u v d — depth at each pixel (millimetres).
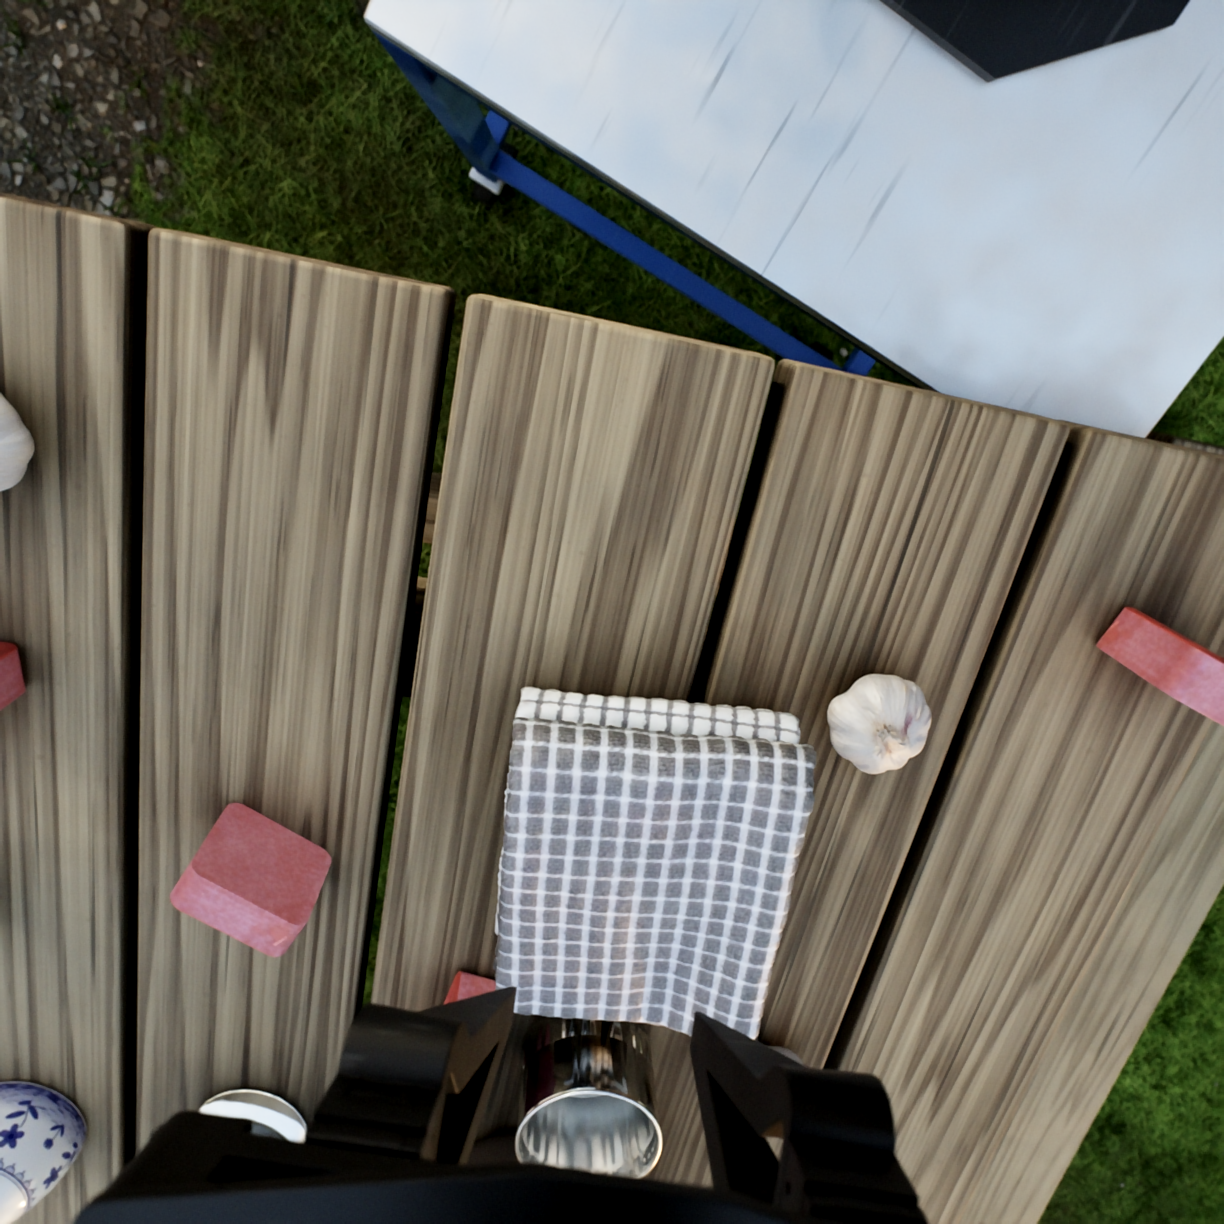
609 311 1095
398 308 387
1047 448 420
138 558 441
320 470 411
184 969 515
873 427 413
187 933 505
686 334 1108
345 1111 146
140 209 1034
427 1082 157
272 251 385
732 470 418
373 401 401
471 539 426
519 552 429
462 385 400
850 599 444
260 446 406
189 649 442
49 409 397
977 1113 580
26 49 972
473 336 392
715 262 1078
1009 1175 1039
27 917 497
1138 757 483
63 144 1007
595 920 430
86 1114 554
